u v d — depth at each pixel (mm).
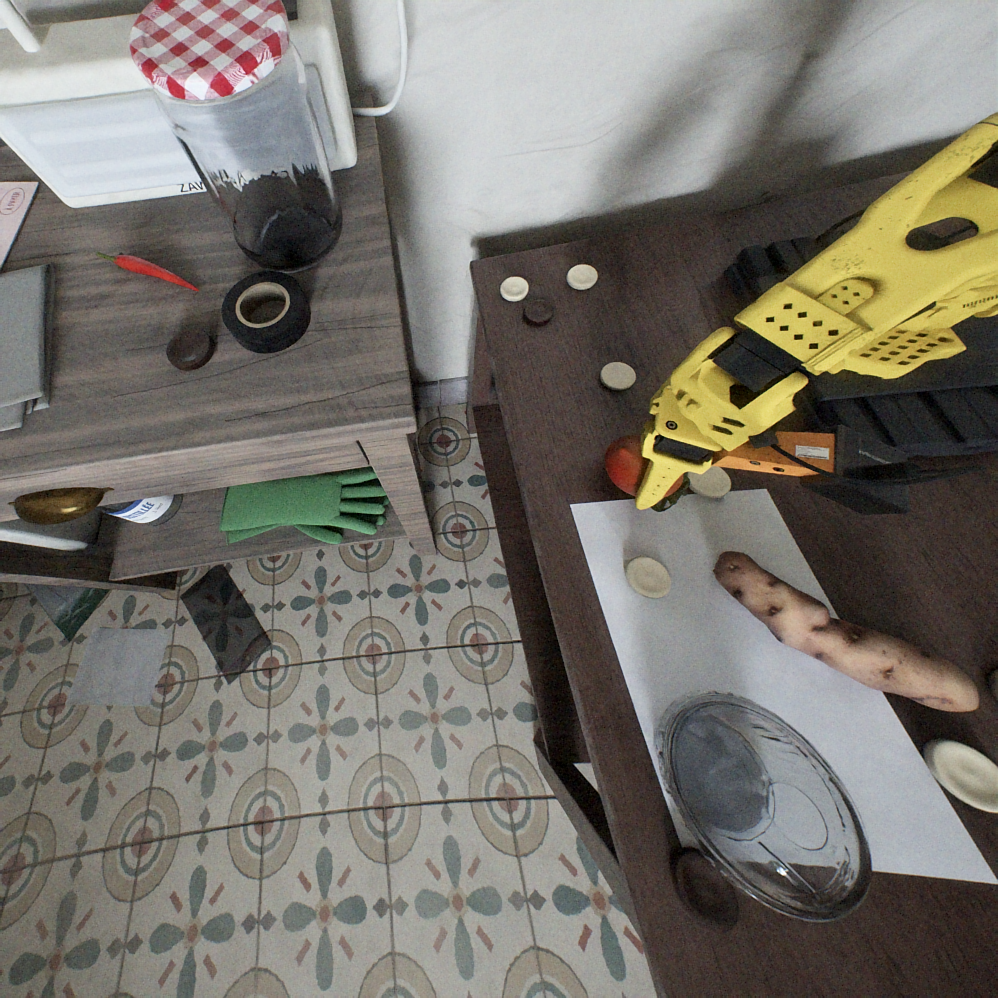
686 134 590
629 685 431
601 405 539
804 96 573
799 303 311
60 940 873
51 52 367
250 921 843
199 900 862
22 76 362
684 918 379
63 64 360
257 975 821
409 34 463
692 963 372
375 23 453
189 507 912
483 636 951
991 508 462
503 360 579
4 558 693
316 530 845
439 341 928
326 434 334
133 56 275
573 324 588
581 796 604
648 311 582
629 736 418
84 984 849
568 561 476
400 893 829
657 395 409
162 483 438
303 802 888
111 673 1018
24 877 912
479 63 490
